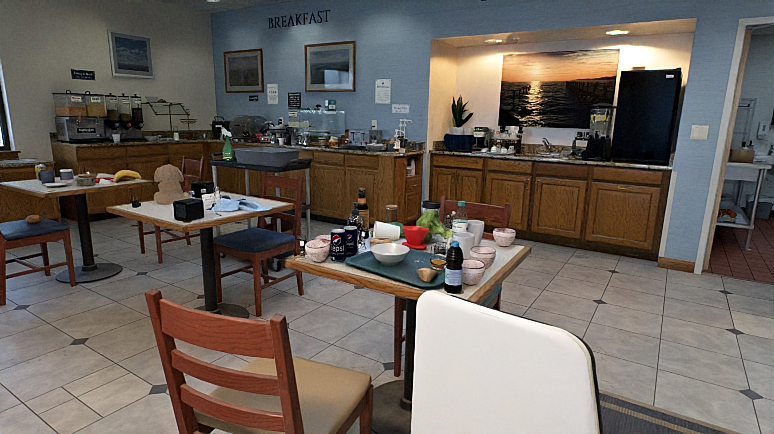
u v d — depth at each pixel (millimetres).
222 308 2954
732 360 2511
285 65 6120
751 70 6248
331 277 1612
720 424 1976
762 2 3408
